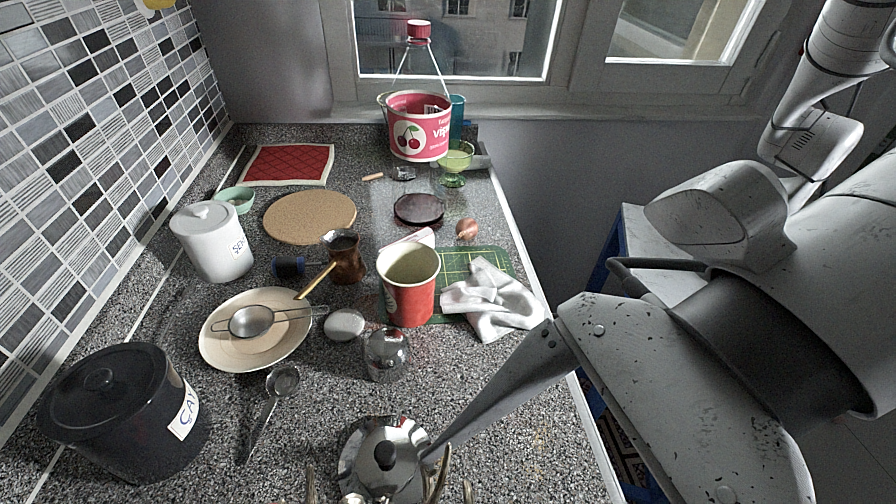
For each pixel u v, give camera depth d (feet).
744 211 0.404
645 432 0.508
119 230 1.816
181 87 2.388
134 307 1.804
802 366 0.430
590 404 2.766
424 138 2.058
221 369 1.607
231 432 1.475
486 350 1.823
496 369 1.750
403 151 2.125
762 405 0.448
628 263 0.736
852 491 4.173
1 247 1.280
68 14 1.581
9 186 1.315
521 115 3.201
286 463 1.406
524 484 1.403
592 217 4.314
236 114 3.050
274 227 2.364
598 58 3.156
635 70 3.266
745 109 3.632
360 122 3.226
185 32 2.459
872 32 1.277
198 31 2.623
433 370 1.727
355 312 1.914
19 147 1.355
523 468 1.443
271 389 1.588
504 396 0.690
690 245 0.592
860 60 1.367
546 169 3.794
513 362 0.713
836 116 1.797
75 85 1.601
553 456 1.482
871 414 0.443
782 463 0.416
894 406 0.424
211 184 2.584
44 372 1.410
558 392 1.684
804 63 1.548
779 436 0.431
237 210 2.403
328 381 1.656
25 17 1.396
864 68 1.388
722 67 3.350
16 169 1.341
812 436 4.608
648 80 3.341
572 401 1.657
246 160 2.987
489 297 2.000
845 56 1.381
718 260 0.538
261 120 3.107
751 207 0.402
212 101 2.780
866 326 0.402
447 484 1.387
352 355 1.758
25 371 1.343
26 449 1.271
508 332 1.906
